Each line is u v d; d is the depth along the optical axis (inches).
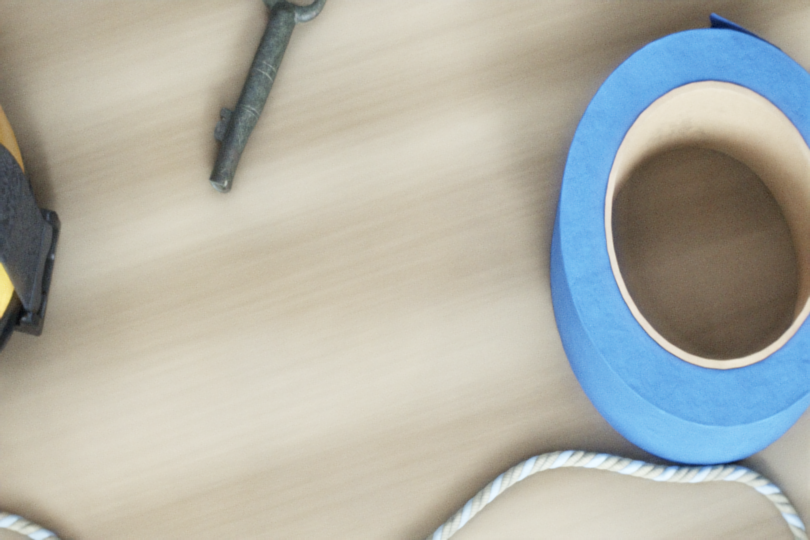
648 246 28.31
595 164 26.62
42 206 28.53
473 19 29.11
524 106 28.80
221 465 27.66
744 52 26.96
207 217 28.47
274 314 28.14
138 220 28.47
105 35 29.12
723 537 27.35
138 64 29.01
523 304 28.14
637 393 25.90
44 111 28.86
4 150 25.40
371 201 28.50
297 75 28.94
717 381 25.93
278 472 27.63
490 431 27.73
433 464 27.63
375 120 28.77
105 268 28.31
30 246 27.05
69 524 27.48
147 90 28.91
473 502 27.34
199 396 27.88
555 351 27.98
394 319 28.11
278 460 27.67
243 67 28.98
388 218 28.44
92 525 27.48
